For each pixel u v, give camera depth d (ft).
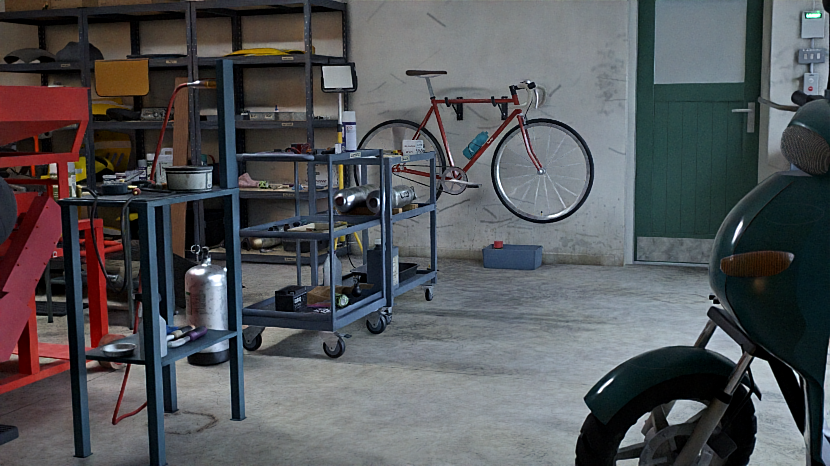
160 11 23.041
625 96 20.406
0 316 10.774
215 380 12.399
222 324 13.129
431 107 21.010
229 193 10.366
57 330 15.348
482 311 16.424
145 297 9.176
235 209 10.523
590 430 7.333
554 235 21.307
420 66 21.915
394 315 16.183
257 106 23.496
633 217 21.097
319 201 23.223
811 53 18.932
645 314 16.047
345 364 13.107
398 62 22.088
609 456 7.341
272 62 20.986
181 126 21.891
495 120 21.457
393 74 22.166
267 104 23.394
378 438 10.147
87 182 23.087
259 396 11.684
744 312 6.772
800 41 19.095
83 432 9.656
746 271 6.722
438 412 10.993
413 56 21.944
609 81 20.484
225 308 13.165
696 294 17.699
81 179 23.303
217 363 13.121
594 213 20.938
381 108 22.372
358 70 22.456
